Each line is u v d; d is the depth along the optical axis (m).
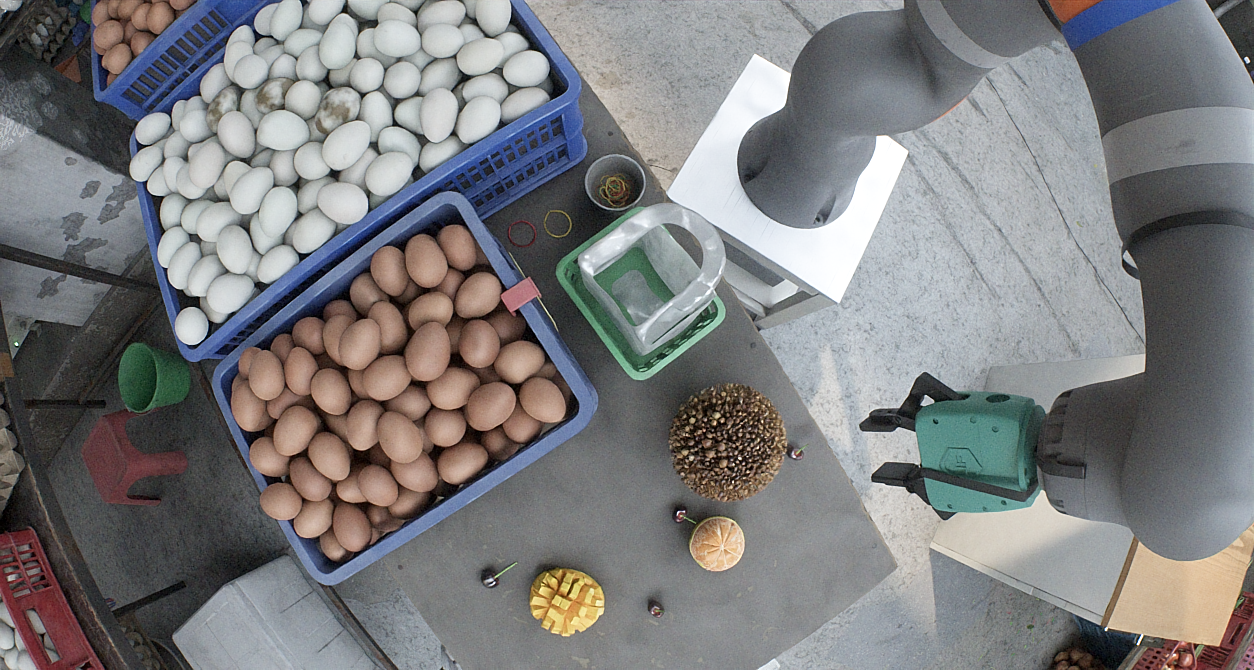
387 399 0.514
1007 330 1.575
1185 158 0.186
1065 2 0.229
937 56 0.447
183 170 0.508
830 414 1.525
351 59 0.546
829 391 1.532
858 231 0.975
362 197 0.536
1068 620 1.474
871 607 1.467
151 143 0.561
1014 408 0.342
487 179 0.660
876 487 1.507
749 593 0.713
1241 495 0.151
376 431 0.509
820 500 0.730
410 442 0.498
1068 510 0.291
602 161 0.729
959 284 1.583
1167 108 0.190
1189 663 0.933
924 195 1.609
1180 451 0.185
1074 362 1.156
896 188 1.607
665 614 0.706
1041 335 1.579
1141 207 0.224
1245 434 0.152
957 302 1.576
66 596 0.537
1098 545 0.844
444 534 0.707
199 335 0.515
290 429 0.491
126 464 1.169
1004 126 1.658
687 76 1.617
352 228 0.555
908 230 1.593
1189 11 0.157
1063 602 0.869
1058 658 1.413
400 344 0.538
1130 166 0.228
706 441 0.609
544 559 0.709
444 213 0.584
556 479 0.721
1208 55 0.158
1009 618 1.472
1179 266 0.195
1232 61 0.150
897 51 0.540
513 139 0.590
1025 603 1.479
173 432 1.435
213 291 0.505
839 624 1.459
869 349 1.549
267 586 1.220
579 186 0.763
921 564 1.486
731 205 0.970
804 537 0.724
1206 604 0.721
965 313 1.574
